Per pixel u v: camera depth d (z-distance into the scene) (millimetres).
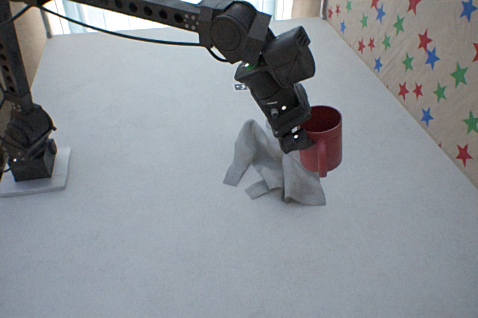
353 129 1296
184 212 1024
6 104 2157
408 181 1122
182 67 1576
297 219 1013
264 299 849
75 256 921
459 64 1116
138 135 1254
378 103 1411
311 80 1519
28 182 1071
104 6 680
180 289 863
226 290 863
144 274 889
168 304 837
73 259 915
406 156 1201
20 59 878
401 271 906
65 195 1061
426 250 950
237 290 864
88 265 904
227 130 1281
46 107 1358
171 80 1502
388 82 1475
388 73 1468
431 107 1254
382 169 1157
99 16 2168
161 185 1094
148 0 646
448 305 846
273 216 1019
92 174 1121
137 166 1149
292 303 844
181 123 1304
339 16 1799
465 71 1097
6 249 932
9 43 835
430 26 1214
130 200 1051
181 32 1811
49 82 1477
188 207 1037
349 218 1019
